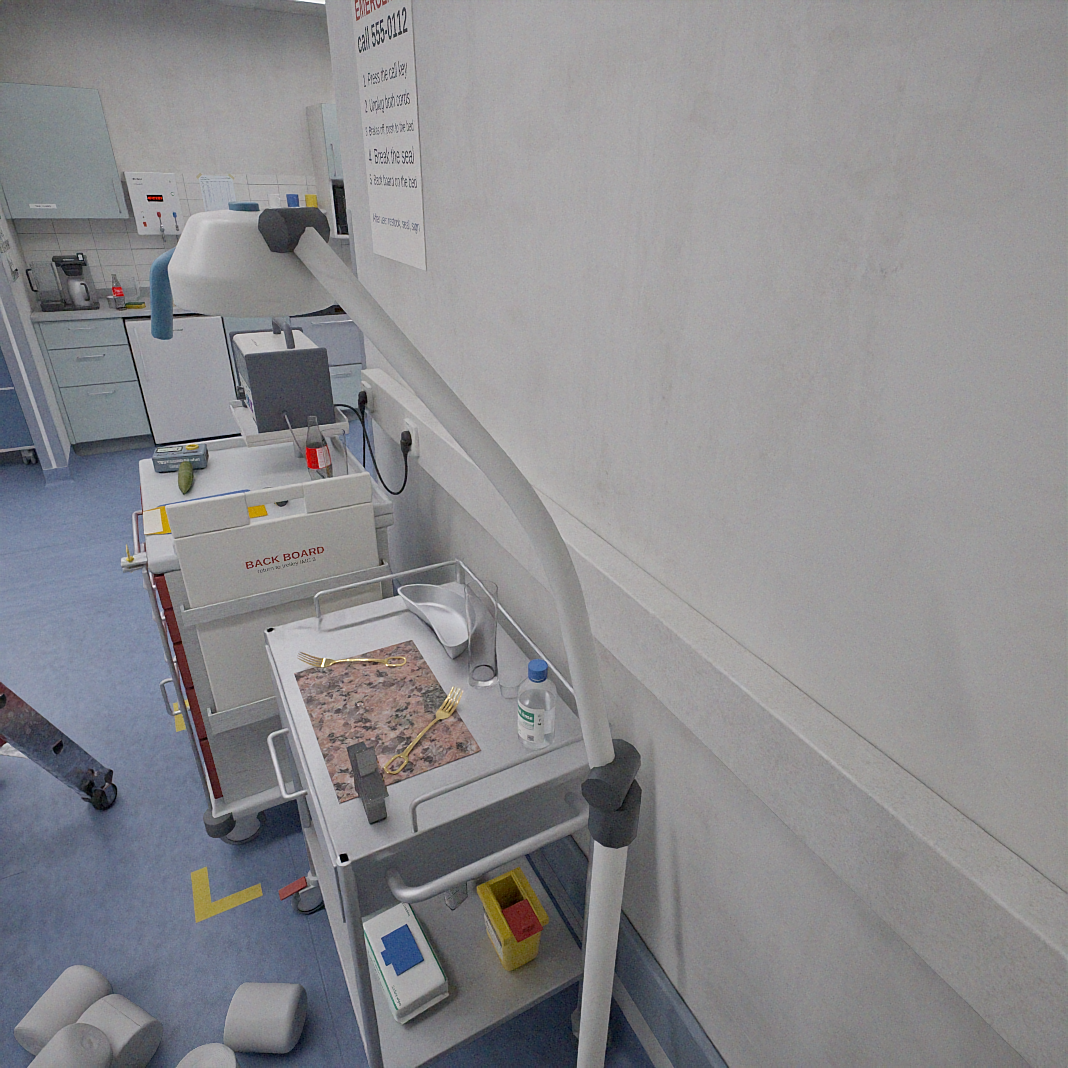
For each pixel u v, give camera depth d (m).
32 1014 1.464
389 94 1.593
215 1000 1.603
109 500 3.970
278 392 1.784
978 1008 0.629
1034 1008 0.581
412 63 1.444
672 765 1.116
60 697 2.499
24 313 3.937
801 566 0.786
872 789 0.691
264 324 4.703
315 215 0.476
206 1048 1.390
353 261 2.152
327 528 1.626
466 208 1.366
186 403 4.651
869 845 0.702
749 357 0.791
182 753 2.270
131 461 4.499
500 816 1.087
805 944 0.917
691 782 1.077
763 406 0.787
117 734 2.341
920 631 0.670
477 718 1.193
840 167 0.645
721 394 0.843
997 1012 0.613
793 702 0.804
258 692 1.719
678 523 0.971
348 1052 1.514
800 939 0.924
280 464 1.980
